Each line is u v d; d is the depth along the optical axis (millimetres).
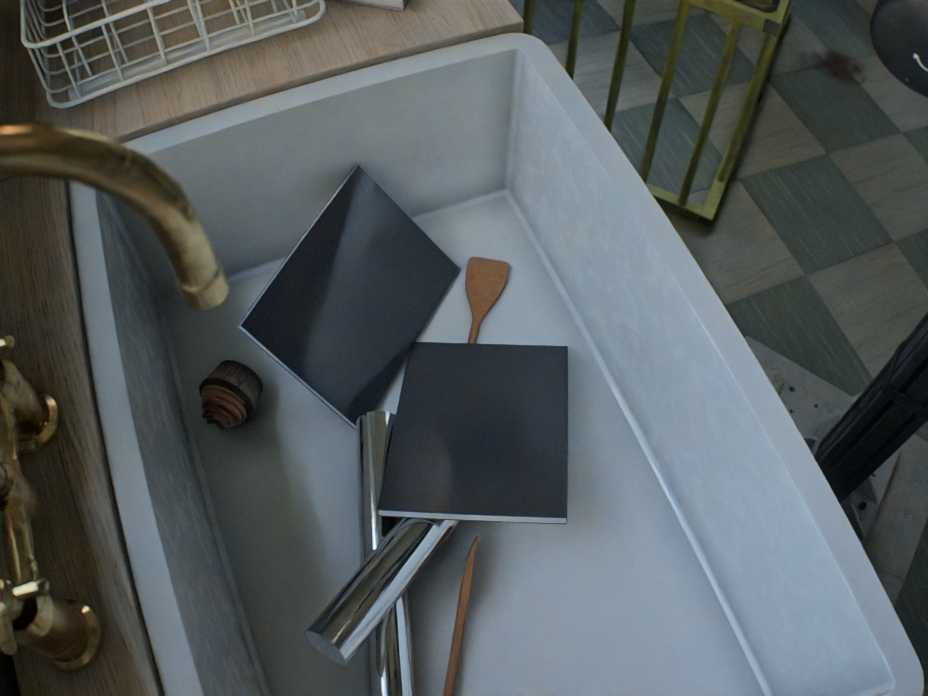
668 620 767
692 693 729
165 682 520
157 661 528
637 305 783
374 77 820
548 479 757
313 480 842
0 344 517
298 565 795
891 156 2016
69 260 691
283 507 826
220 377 834
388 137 886
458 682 738
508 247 993
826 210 1907
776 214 1896
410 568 715
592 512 826
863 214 1905
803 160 1993
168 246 377
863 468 897
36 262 690
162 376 825
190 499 749
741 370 649
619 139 2009
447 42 844
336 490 837
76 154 309
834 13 2344
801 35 2269
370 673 706
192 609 590
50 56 806
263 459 853
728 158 1838
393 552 715
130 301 774
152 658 528
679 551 803
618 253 788
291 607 773
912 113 2114
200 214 867
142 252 876
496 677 741
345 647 655
